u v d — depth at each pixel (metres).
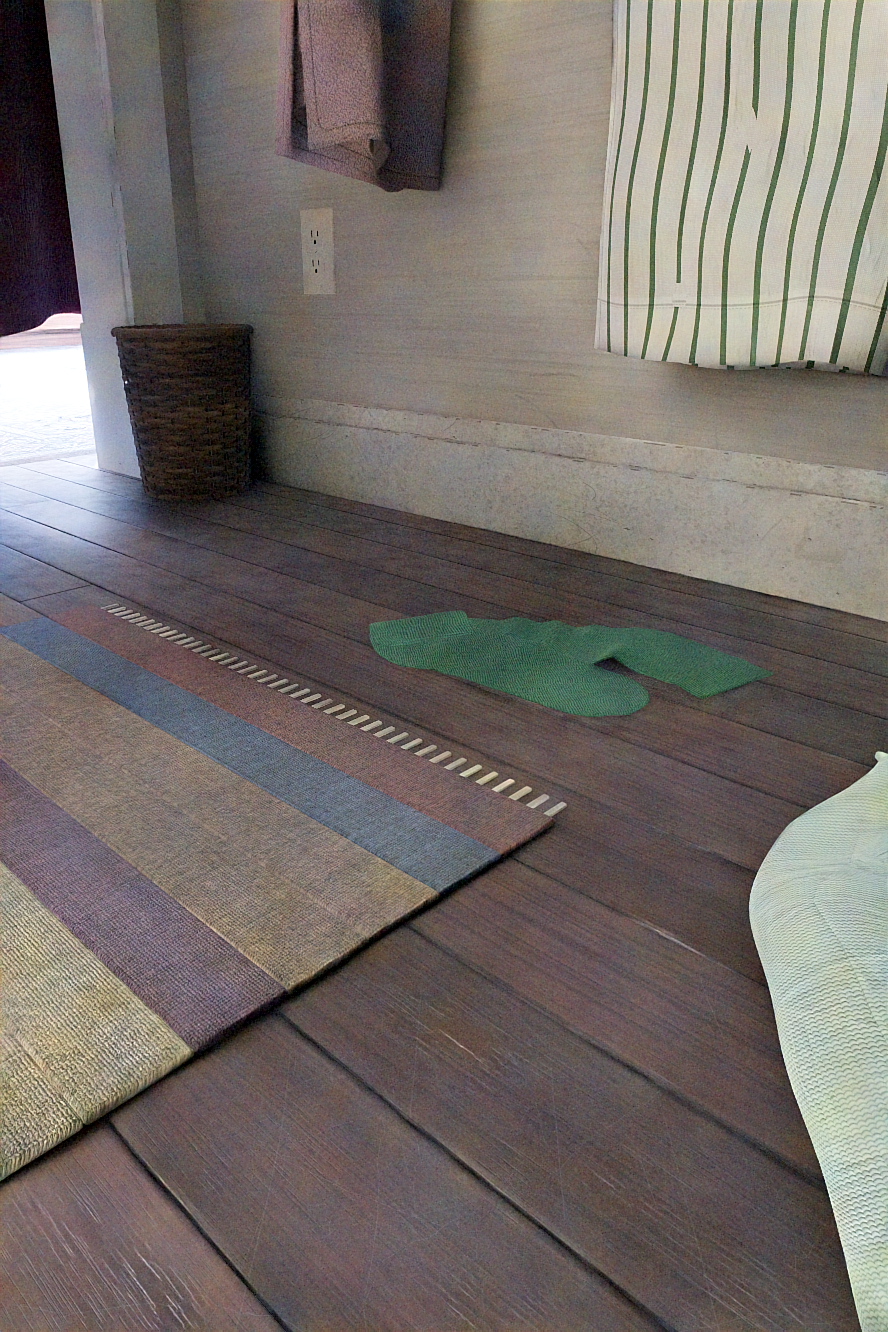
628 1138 0.346
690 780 0.599
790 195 0.719
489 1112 0.357
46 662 0.773
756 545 0.951
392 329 1.252
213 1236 0.309
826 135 0.684
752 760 0.624
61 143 1.443
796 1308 0.285
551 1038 0.393
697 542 0.998
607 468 1.052
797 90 0.695
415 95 1.060
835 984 0.348
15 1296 0.288
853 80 0.656
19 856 0.509
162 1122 0.352
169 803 0.563
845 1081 0.317
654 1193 0.324
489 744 0.647
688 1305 0.286
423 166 1.092
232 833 0.531
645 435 1.028
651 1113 0.356
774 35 0.689
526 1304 0.287
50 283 1.596
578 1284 0.293
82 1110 0.350
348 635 0.849
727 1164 0.334
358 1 0.935
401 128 1.076
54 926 0.452
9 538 1.183
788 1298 0.288
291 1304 0.287
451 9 1.030
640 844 0.531
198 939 0.444
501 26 1.007
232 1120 0.354
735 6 0.701
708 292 0.784
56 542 1.163
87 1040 0.383
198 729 0.656
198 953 0.435
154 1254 0.302
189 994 0.409
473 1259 0.301
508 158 1.050
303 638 0.842
